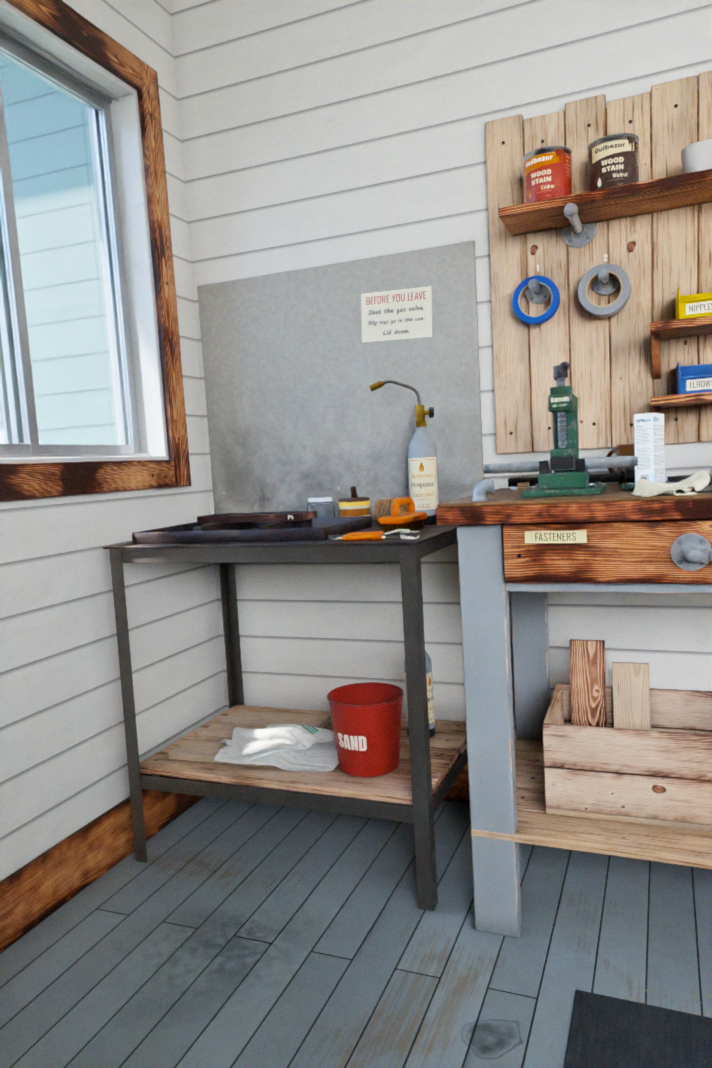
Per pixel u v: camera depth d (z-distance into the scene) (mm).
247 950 1571
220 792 1844
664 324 1685
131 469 2014
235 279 2272
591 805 1582
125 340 2154
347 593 2251
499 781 1537
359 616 2245
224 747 1962
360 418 2163
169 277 2184
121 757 1990
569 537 1413
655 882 1734
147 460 2076
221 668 2437
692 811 1517
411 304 2072
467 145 1985
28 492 1690
